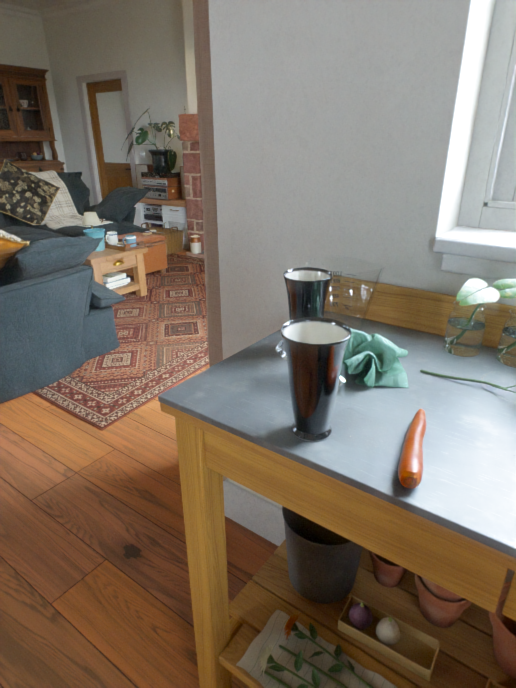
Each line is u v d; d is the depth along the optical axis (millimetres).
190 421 692
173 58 5302
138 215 6014
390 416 663
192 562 871
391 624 962
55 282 2426
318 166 1015
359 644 980
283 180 1078
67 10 5980
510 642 864
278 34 970
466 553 518
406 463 523
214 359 1554
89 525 1599
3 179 4549
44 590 1367
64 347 2592
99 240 2525
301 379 567
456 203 985
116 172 6640
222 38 1049
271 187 1103
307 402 580
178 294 4007
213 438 722
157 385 2506
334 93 942
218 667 976
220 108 1114
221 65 1074
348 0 869
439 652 965
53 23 6266
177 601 1334
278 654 959
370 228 992
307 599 1077
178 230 5585
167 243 5368
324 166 1007
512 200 979
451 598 955
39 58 6461
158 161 5537
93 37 5921
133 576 1411
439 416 663
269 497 689
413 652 962
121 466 1890
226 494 1593
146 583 1388
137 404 2325
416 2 807
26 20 6215
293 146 1035
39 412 2268
